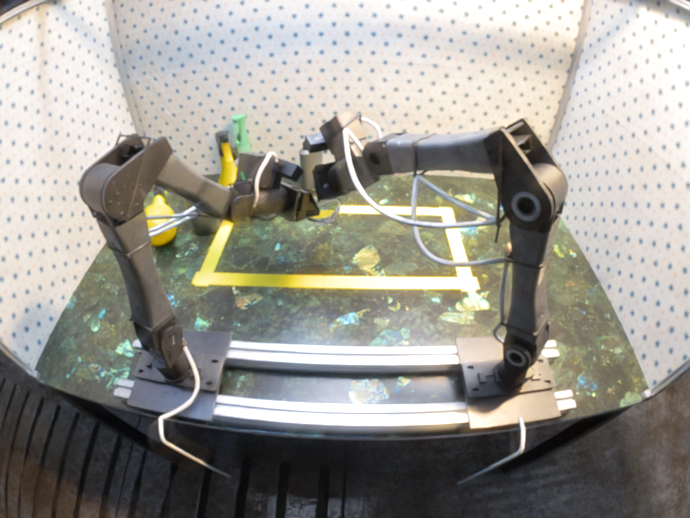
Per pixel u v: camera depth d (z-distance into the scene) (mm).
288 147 1104
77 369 582
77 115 695
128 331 672
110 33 733
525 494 1101
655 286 586
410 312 742
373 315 736
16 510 662
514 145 324
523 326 453
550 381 551
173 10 737
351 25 815
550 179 339
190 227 947
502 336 693
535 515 1023
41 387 1298
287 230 939
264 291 778
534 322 438
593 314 728
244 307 742
